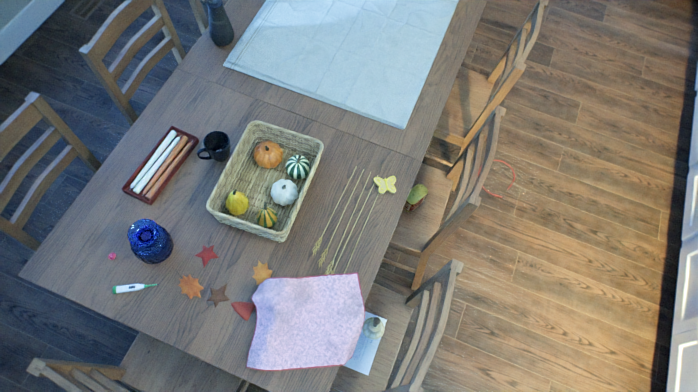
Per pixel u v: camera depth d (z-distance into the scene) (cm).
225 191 163.0
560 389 217.8
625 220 258.4
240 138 177.6
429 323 145.8
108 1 306.9
